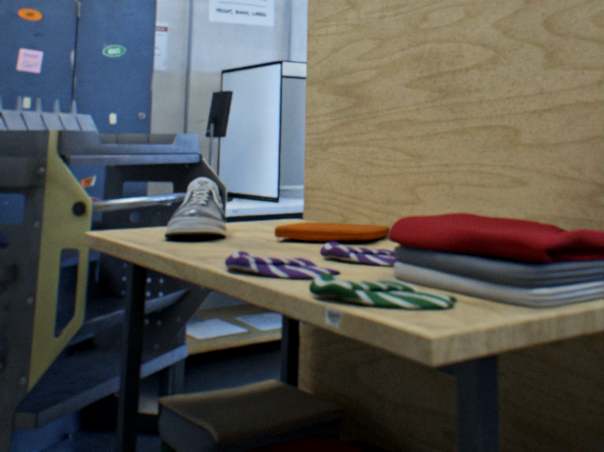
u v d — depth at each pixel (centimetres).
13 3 282.0
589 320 92.6
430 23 171.5
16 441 217.4
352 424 180.7
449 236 103.2
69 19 293.0
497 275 95.4
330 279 97.9
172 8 368.5
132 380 169.7
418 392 163.3
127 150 211.8
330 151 199.2
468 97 159.4
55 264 181.6
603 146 131.4
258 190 331.7
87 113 292.9
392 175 177.4
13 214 274.1
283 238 161.1
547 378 136.5
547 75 142.8
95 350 243.5
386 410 171.3
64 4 292.6
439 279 103.5
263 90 336.7
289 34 402.4
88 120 258.3
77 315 177.9
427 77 170.6
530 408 139.0
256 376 337.6
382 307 92.0
